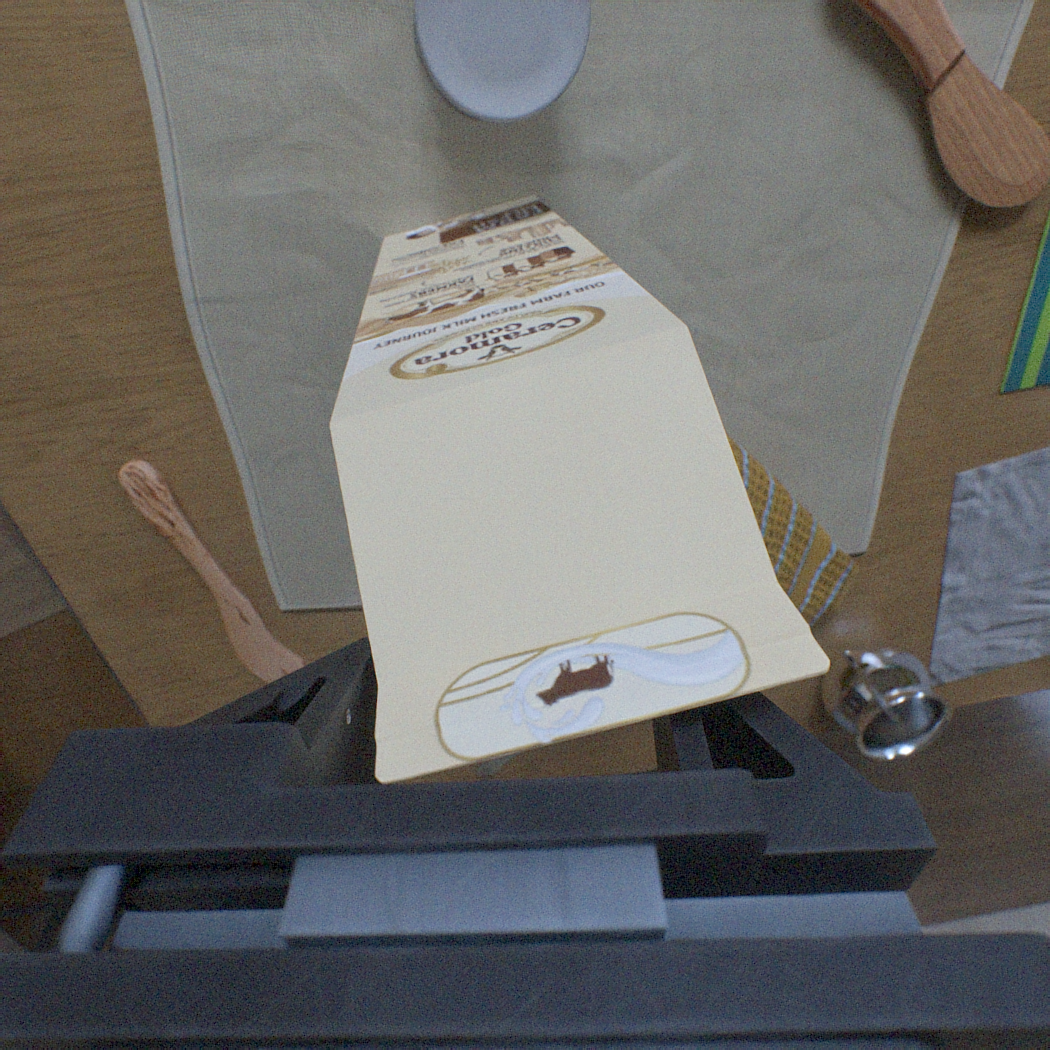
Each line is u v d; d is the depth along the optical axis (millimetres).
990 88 292
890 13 270
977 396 386
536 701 106
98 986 63
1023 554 457
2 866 1642
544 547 119
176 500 361
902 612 476
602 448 122
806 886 97
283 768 81
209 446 350
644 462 121
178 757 82
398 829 72
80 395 328
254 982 62
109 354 319
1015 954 58
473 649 116
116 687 1370
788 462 394
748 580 114
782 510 381
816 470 399
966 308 356
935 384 379
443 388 130
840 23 278
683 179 304
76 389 326
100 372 323
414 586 119
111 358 320
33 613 420
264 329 319
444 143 286
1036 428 403
